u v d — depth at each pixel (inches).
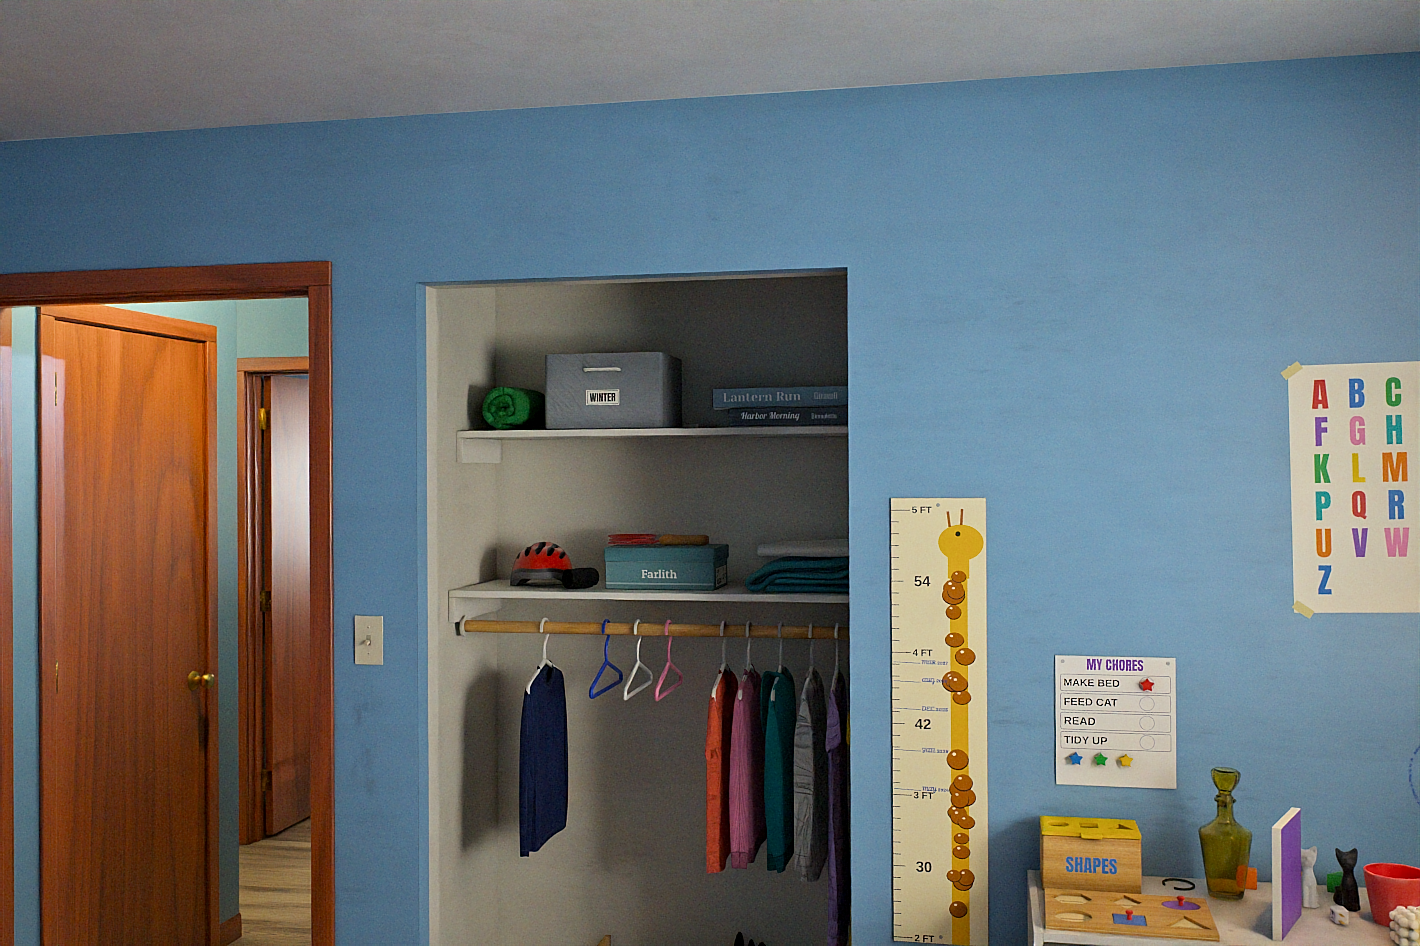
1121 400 109.97
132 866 161.08
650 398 137.85
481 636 148.00
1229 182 108.30
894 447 113.72
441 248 122.07
